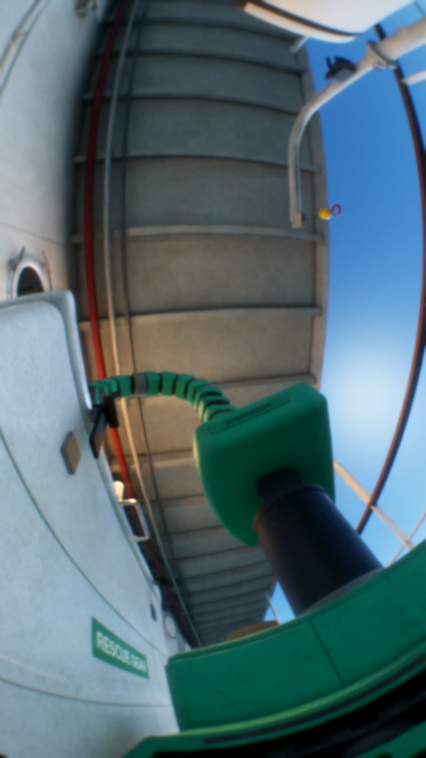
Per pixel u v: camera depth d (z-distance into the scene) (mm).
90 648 165
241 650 183
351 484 1793
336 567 283
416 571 194
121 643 248
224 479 482
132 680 204
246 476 492
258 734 56
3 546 123
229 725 84
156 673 316
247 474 491
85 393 401
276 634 193
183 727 96
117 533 458
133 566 504
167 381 1025
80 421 384
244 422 486
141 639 343
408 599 170
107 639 214
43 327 273
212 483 478
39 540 178
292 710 88
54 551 197
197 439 496
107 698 117
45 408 261
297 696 115
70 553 225
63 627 144
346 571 272
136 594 444
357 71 636
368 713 60
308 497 419
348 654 143
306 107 1150
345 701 66
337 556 298
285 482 472
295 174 1605
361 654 137
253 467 488
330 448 527
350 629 169
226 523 532
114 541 421
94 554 302
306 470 531
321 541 330
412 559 210
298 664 151
